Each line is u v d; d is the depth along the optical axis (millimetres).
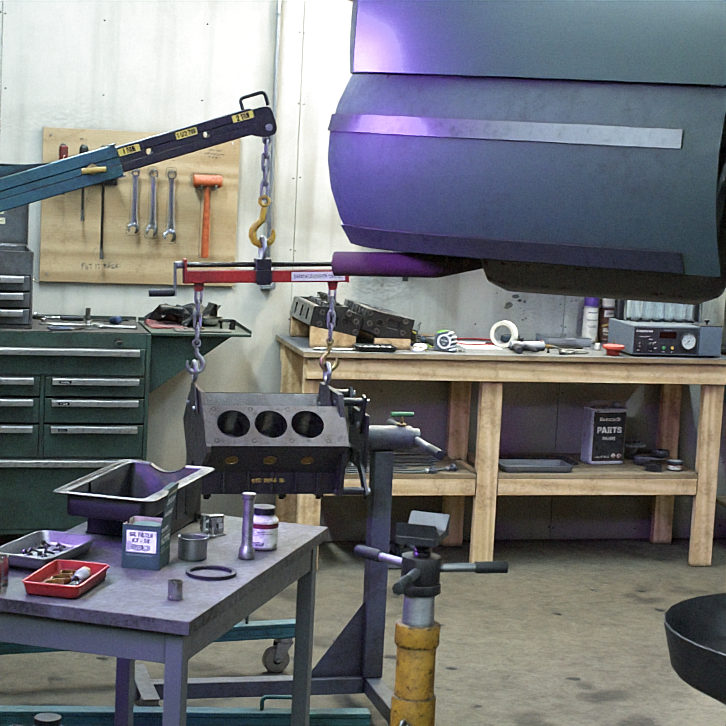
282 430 5260
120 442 7046
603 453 7797
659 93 2887
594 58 2905
